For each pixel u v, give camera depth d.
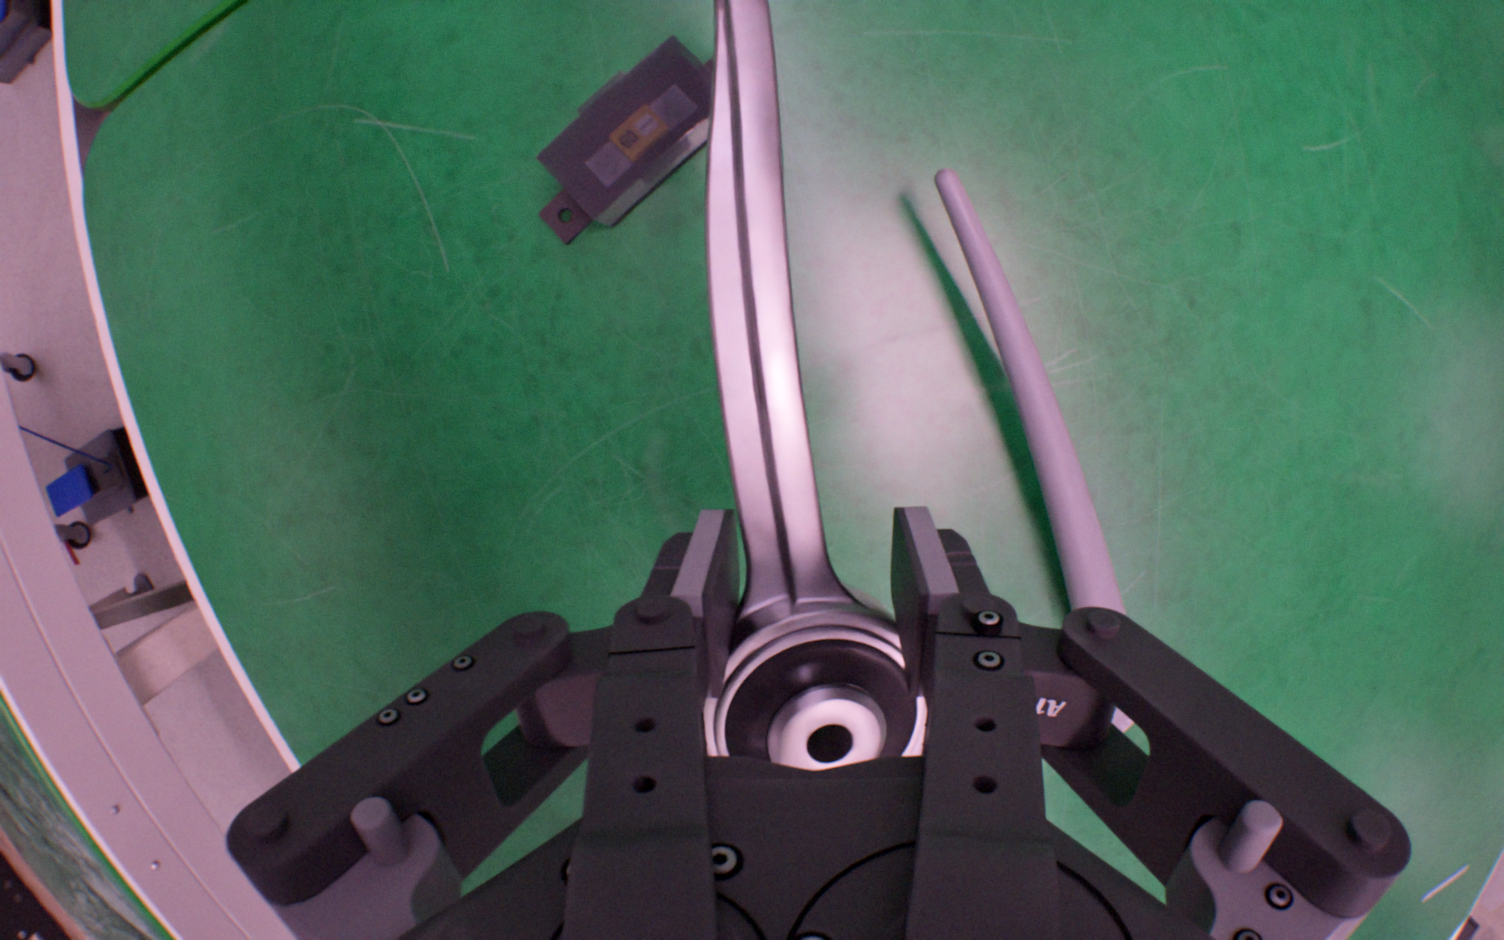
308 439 0.246
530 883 0.054
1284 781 0.053
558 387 0.239
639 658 0.088
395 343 0.235
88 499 0.980
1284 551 0.249
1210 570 0.252
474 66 0.208
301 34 0.202
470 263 0.228
